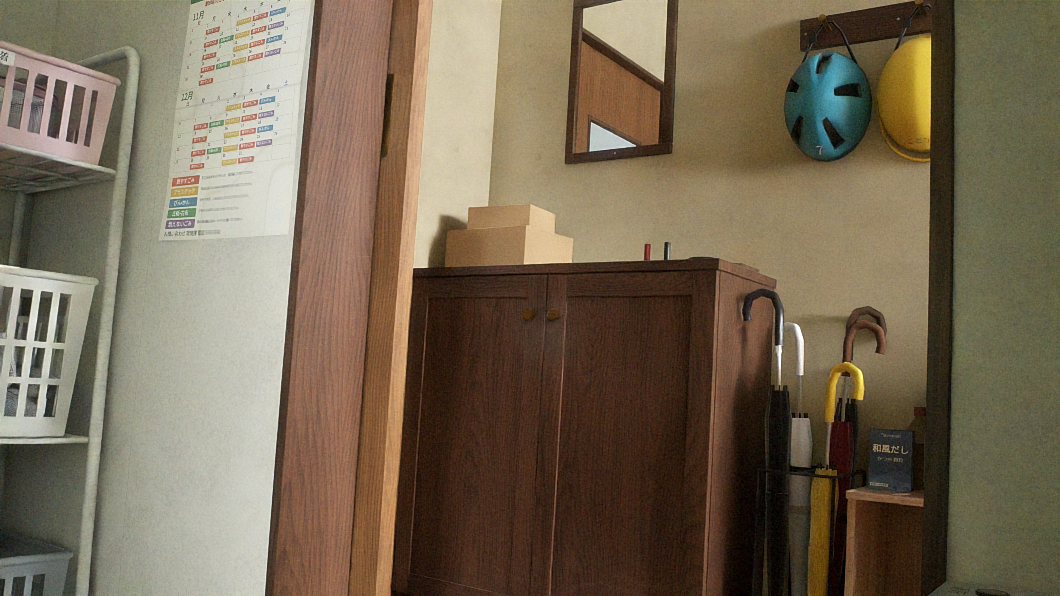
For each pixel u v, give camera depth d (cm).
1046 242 70.3
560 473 212.1
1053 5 71.7
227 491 124.1
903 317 206.0
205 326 131.0
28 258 164.5
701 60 243.0
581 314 213.7
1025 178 71.7
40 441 131.9
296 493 118.7
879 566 196.5
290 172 123.2
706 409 192.4
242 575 120.5
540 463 214.9
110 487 140.8
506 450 221.7
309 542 120.5
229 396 126.1
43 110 134.3
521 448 218.5
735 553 202.6
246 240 127.7
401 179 129.9
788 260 223.2
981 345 72.2
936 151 75.1
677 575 192.5
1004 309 71.5
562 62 269.5
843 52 220.8
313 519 121.1
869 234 212.5
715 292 194.3
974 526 71.0
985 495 70.8
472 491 226.3
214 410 127.7
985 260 72.7
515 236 238.3
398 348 128.1
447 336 236.5
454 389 233.2
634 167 251.3
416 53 131.4
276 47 127.9
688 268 197.9
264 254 125.1
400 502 238.7
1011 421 70.3
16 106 138.1
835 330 214.6
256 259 125.9
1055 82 71.1
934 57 76.0
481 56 277.3
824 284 217.4
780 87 229.3
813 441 214.7
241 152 130.1
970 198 73.9
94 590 140.5
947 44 75.5
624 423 204.0
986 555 70.3
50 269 159.2
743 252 230.2
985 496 70.8
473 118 274.0
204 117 136.2
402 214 129.0
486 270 230.1
